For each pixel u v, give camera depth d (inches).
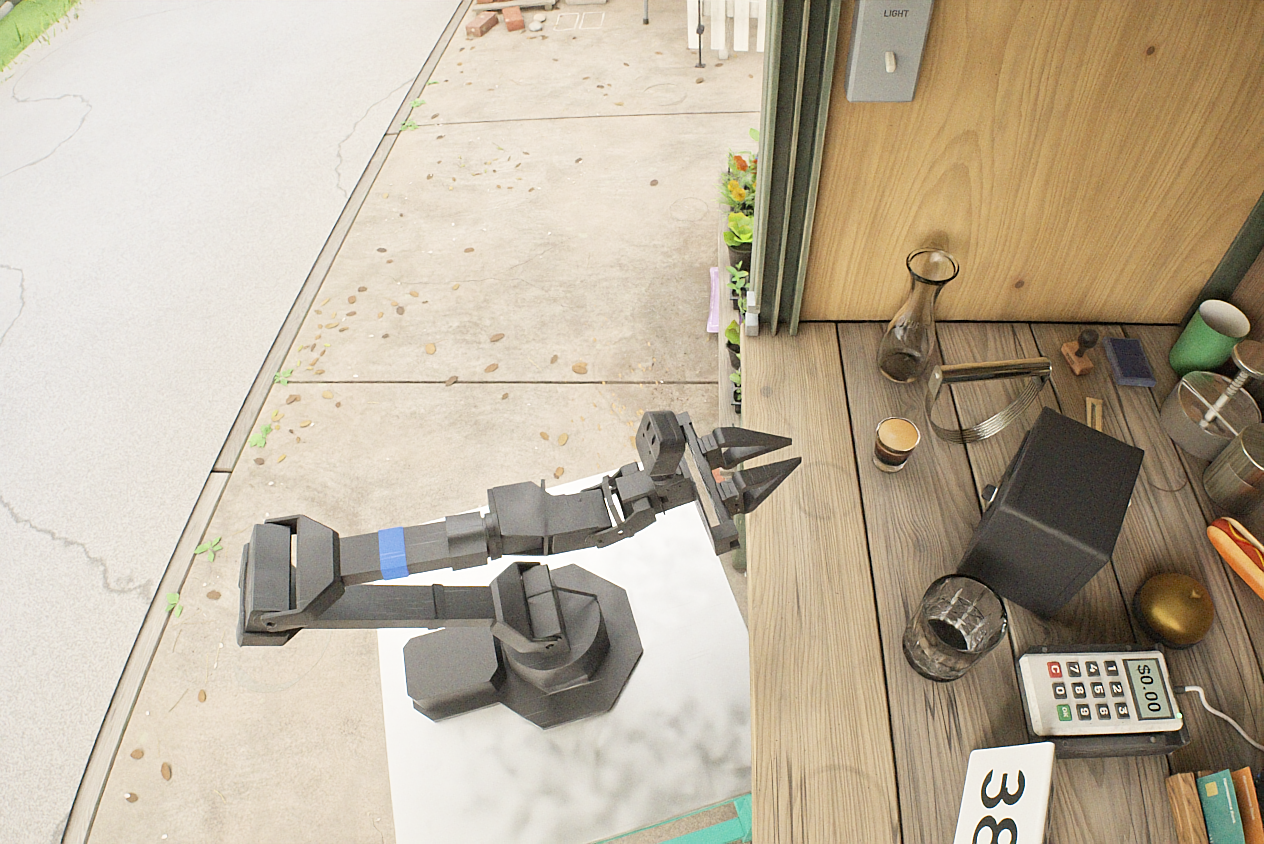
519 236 102.09
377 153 119.73
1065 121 29.83
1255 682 26.51
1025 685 25.74
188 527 75.47
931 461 34.57
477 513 26.19
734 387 64.17
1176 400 33.59
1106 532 24.89
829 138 31.67
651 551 38.68
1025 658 26.09
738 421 64.22
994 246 35.74
